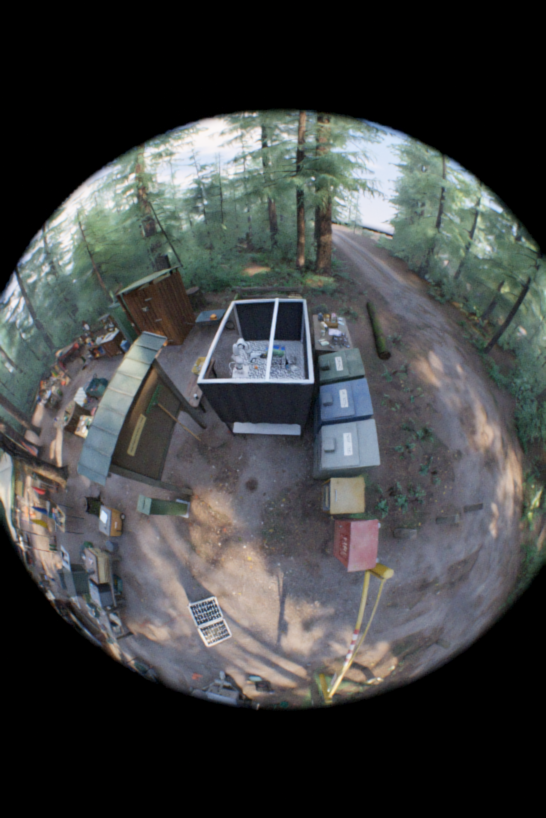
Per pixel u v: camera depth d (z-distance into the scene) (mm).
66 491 2417
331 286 6196
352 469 2209
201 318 4791
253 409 2435
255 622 1662
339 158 1309
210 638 1151
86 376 4695
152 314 3812
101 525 1969
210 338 4972
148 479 1806
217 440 3423
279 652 1202
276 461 3216
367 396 2462
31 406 4133
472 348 5136
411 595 1656
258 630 1551
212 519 2683
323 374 2959
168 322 4119
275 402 2254
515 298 2271
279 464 3189
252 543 2500
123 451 1467
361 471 2330
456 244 4889
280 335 3625
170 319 4108
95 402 3994
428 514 2505
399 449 3169
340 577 2130
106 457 1049
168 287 3628
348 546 1472
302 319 3199
